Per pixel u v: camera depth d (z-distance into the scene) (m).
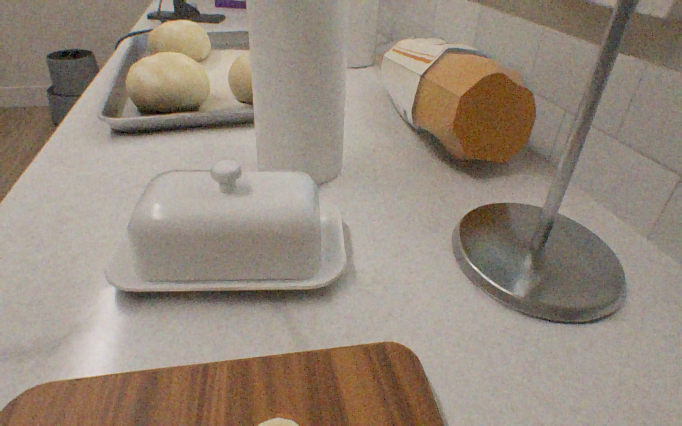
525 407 0.255
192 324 0.295
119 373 0.242
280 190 0.328
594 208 0.443
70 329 0.286
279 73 0.387
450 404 0.254
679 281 0.355
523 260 0.347
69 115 0.578
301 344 0.285
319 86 0.397
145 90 0.561
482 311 0.317
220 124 0.568
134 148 0.506
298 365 0.251
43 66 2.832
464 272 0.350
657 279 0.355
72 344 0.277
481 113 0.441
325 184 0.458
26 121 2.730
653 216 0.392
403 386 0.243
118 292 0.316
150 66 0.572
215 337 0.287
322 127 0.422
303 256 0.316
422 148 0.541
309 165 0.438
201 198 0.314
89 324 0.290
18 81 2.843
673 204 0.373
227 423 0.220
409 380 0.246
